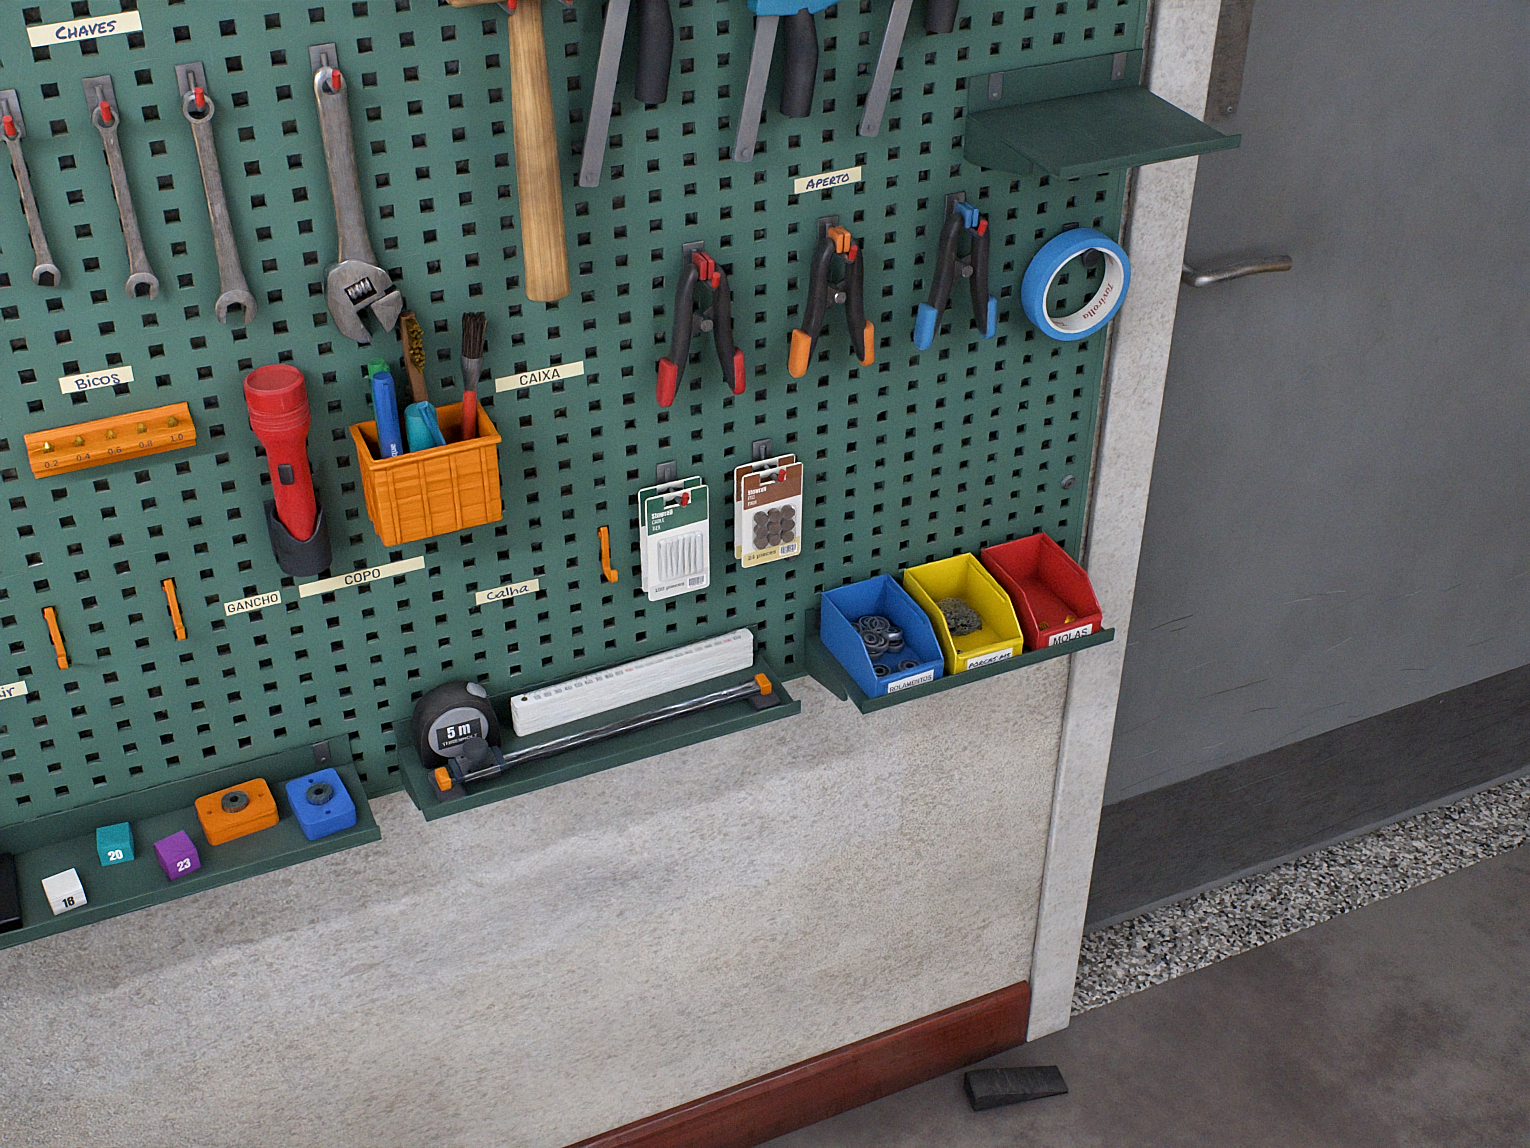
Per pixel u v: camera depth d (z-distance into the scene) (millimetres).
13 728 1390
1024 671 1884
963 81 1458
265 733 1493
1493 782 2621
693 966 1920
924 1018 2147
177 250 1262
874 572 1716
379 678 1539
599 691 1585
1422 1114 2158
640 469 1507
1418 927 2411
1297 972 2346
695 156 1369
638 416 1477
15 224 1184
